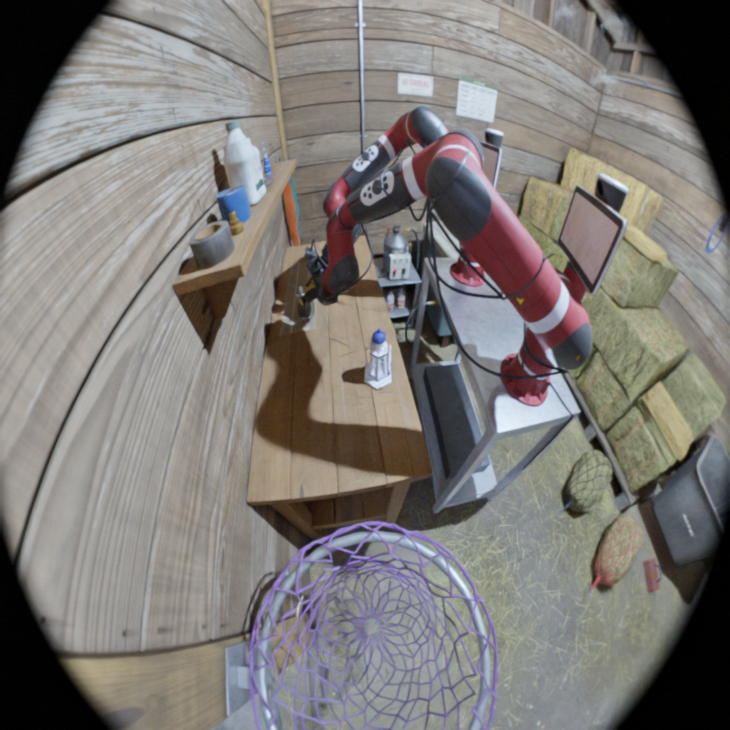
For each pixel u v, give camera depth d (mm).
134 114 216
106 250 211
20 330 92
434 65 1253
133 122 219
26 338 100
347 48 1144
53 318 134
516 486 1361
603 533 1045
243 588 474
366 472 650
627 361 1090
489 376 777
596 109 1292
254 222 511
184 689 182
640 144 995
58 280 138
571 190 1631
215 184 542
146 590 209
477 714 245
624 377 1129
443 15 1000
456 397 1505
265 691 294
